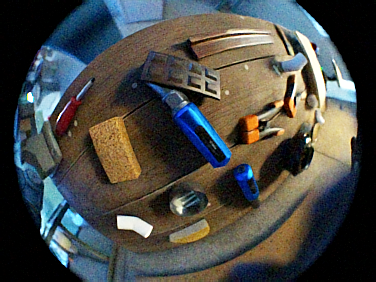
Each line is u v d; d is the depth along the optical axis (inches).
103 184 7.41
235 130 8.44
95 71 5.01
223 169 9.18
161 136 7.44
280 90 8.44
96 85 5.39
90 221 8.15
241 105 7.99
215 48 6.03
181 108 5.71
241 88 7.61
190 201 9.36
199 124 5.84
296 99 8.18
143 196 8.55
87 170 6.78
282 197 11.09
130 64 5.62
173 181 8.69
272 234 7.09
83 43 6.36
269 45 6.75
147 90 6.42
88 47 8.22
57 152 5.03
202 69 6.21
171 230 10.46
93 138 5.36
